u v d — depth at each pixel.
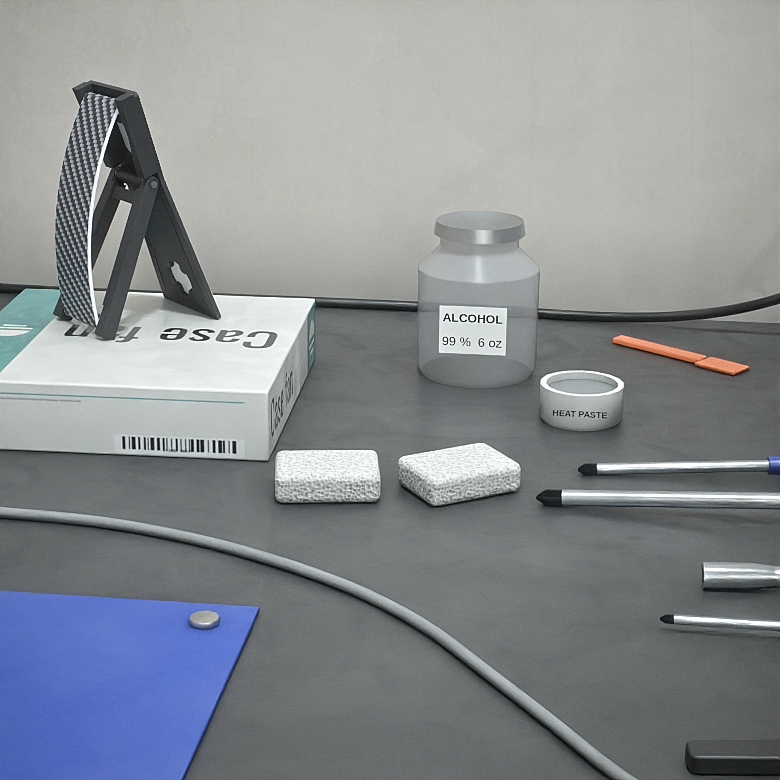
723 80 0.907
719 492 0.666
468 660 0.552
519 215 0.941
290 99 0.937
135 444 0.725
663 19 0.901
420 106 0.930
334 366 0.844
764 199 0.923
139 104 0.758
